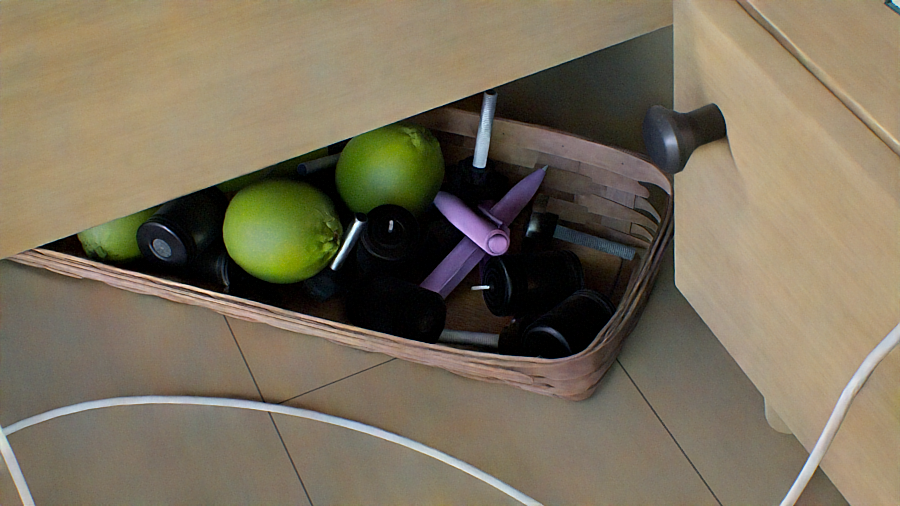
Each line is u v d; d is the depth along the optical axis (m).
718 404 0.875
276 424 0.897
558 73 1.103
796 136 0.618
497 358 0.841
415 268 0.968
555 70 1.106
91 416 0.916
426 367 0.917
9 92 0.616
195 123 0.659
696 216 0.742
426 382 0.908
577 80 1.095
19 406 0.927
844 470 0.686
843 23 0.640
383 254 0.913
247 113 0.667
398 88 0.691
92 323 0.971
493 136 0.988
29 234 0.660
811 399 0.692
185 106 0.652
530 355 0.871
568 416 0.879
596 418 0.876
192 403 0.913
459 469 0.860
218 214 0.933
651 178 0.946
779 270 0.676
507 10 0.689
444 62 0.693
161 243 0.915
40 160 0.640
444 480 0.856
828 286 0.638
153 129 0.653
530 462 0.859
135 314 0.973
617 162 0.953
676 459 0.850
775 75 0.624
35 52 0.609
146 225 0.912
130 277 0.916
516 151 0.985
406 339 0.856
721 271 0.737
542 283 0.895
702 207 0.731
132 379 0.934
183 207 0.919
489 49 0.698
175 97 0.648
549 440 0.869
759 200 0.670
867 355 0.627
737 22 0.651
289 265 0.905
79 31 0.611
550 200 0.982
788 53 0.633
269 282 0.945
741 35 0.644
